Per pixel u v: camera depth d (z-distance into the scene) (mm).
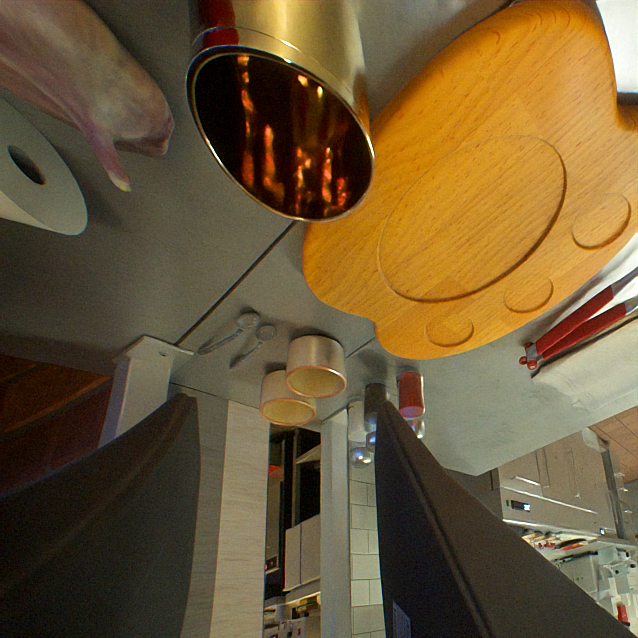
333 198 256
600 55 291
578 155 353
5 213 295
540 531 2394
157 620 60
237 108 233
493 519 63
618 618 5122
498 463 1049
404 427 81
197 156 318
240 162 227
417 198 361
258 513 583
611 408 892
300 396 545
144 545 55
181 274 399
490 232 407
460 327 522
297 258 410
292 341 500
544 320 576
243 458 584
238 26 185
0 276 399
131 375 471
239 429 589
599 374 691
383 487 84
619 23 296
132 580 53
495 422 832
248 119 239
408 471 70
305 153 262
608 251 457
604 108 323
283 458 2792
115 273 394
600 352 648
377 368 594
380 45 279
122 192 338
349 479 2190
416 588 66
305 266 393
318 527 2357
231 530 547
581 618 51
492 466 1059
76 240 370
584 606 53
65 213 312
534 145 342
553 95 308
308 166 260
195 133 306
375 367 591
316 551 2329
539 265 453
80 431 532
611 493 3730
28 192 297
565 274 473
